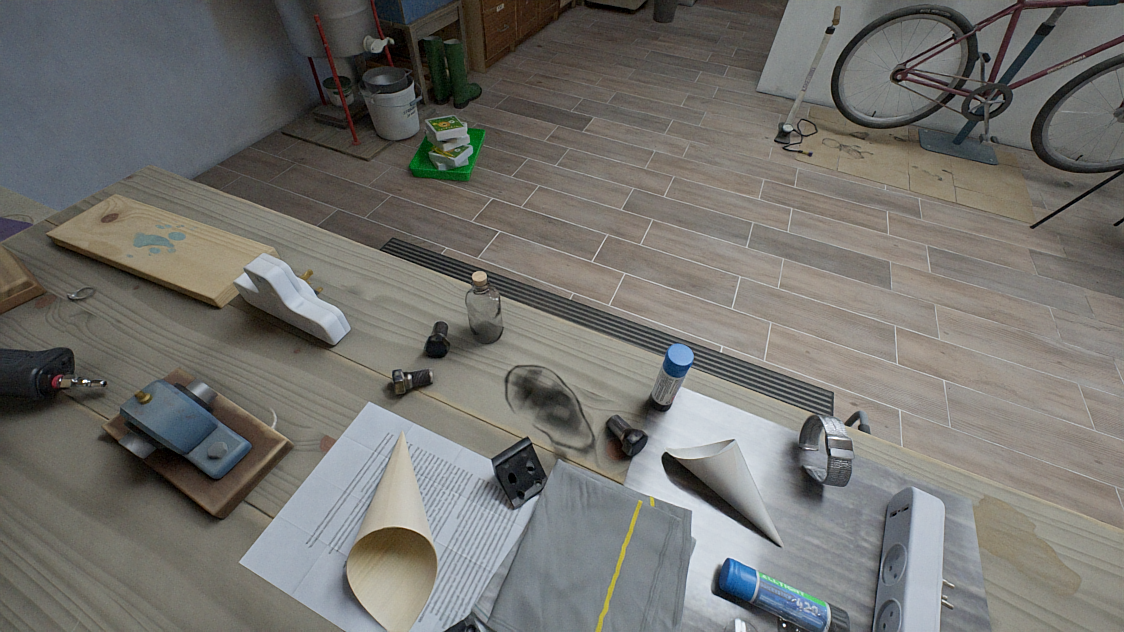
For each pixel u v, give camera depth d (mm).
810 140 2634
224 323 543
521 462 418
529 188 2240
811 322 1738
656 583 373
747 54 3458
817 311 1775
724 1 4289
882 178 2400
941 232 2124
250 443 426
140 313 549
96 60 1740
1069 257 2038
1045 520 427
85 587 367
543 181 2282
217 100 2183
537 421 475
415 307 570
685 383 511
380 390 492
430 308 569
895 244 2056
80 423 456
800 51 2776
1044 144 2281
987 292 1876
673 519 399
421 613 363
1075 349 1695
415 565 382
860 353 1649
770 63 2887
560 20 3802
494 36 2991
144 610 358
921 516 381
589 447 457
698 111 2827
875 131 2731
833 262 1963
